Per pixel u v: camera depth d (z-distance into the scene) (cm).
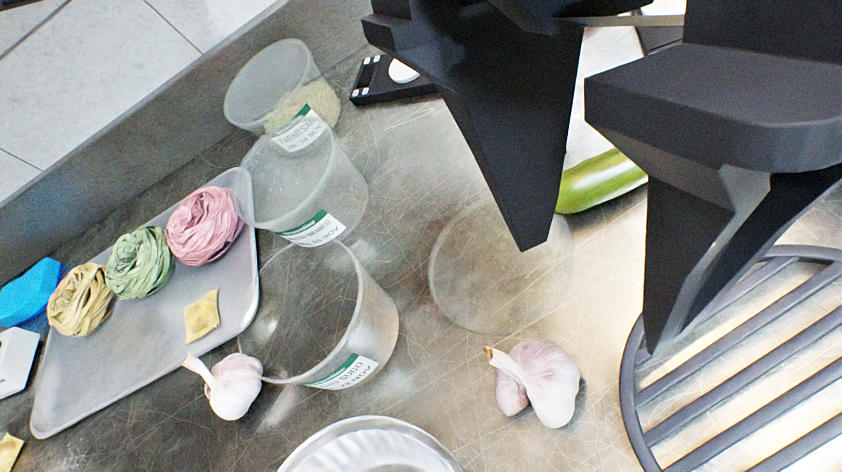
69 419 57.2
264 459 42.4
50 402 59.5
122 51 58.6
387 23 12.7
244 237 57.0
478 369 37.1
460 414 36.2
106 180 69.9
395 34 12.4
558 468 31.7
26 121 62.6
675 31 40.6
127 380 55.4
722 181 5.6
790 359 28.6
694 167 5.8
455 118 15.0
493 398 35.6
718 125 5.0
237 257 56.0
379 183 50.8
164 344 55.2
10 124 62.4
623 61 43.5
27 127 63.3
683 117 5.4
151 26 57.2
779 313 28.3
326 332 45.4
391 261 45.6
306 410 42.6
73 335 61.9
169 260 58.7
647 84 6.0
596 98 6.5
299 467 36.0
